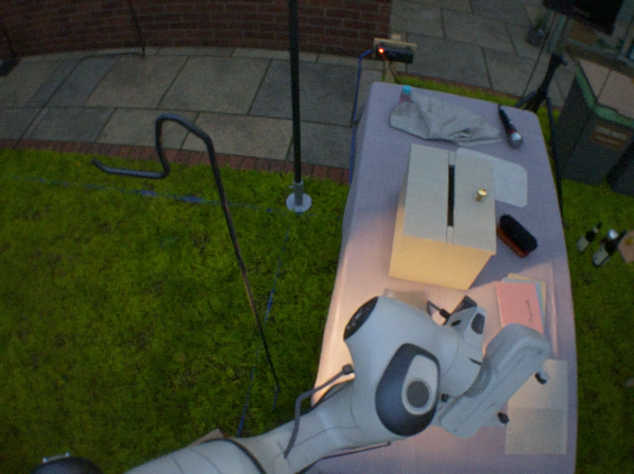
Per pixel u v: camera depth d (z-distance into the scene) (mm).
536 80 2697
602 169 2022
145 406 1538
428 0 3295
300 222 2009
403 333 494
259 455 379
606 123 1742
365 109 1438
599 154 1935
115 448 1439
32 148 2333
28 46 2908
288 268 1881
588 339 1659
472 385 559
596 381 1548
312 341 1704
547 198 1162
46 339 1673
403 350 476
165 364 1642
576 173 2113
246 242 1938
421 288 1011
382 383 451
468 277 951
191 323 1740
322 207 2039
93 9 2585
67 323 1719
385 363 471
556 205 1148
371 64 2691
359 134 1474
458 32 2995
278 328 1734
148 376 1598
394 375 453
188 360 1642
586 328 1696
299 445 484
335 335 950
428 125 1255
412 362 462
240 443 379
